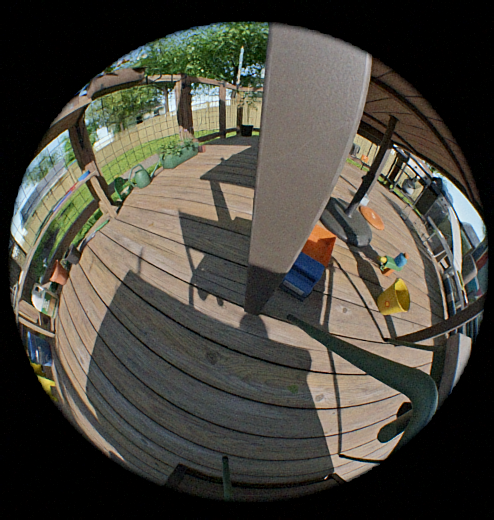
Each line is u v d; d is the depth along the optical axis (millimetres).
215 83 802
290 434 198
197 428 203
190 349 362
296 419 236
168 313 414
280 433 205
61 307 281
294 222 96
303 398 282
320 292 491
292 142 52
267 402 282
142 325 378
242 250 564
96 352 261
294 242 112
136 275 476
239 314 434
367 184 467
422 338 180
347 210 657
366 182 464
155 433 141
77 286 389
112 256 515
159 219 651
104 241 565
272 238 119
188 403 259
